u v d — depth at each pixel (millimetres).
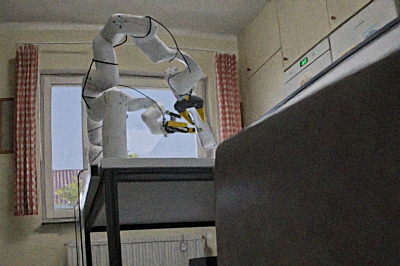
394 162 500
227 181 870
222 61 3459
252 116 3570
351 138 560
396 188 501
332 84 593
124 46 3386
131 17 1516
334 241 604
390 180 508
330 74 2295
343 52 2315
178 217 2690
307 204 651
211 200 2069
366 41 1941
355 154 556
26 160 2932
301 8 2699
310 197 644
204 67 3621
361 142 545
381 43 1871
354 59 2080
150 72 3492
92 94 1635
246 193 805
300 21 2733
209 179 1361
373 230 539
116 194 1258
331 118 592
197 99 1877
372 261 544
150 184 1553
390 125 500
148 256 3349
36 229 3147
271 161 729
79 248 3173
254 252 792
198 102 1881
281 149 702
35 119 3009
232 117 3500
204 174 1355
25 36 3108
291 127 676
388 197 513
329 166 603
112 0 2971
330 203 606
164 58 1667
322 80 2375
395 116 492
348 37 2254
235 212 846
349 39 2249
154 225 2941
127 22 1509
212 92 3642
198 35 3606
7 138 3060
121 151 1594
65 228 3221
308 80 2479
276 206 722
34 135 3055
